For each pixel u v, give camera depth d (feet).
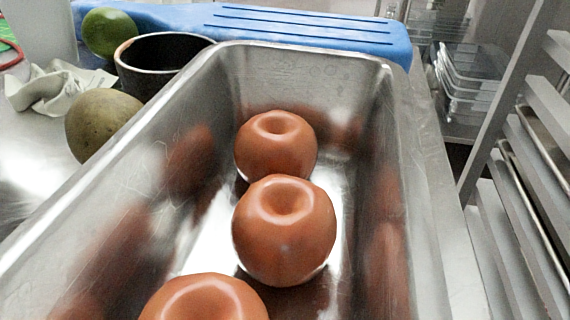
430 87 6.106
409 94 0.911
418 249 0.524
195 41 1.510
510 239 2.141
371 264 0.715
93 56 1.793
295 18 1.816
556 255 1.632
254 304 0.604
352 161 1.204
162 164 0.805
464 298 0.845
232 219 0.798
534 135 1.937
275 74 1.152
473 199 5.682
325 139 1.234
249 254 0.747
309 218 0.748
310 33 1.628
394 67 1.041
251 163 0.988
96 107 0.987
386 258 0.616
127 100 1.035
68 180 0.600
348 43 1.577
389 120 0.862
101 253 0.628
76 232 0.566
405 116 0.824
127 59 1.396
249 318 0.575
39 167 1.126
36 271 0.499
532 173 1.853
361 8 13.915
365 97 1.126
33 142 1.224
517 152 2.032
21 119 1.327
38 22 1.507
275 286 0.794
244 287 0.624
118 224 0.668
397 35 1.692
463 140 5.517
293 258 0.730
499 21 7.947
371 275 0.695
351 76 1.114
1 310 0.454
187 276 0.638
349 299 0.803
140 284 0.757
